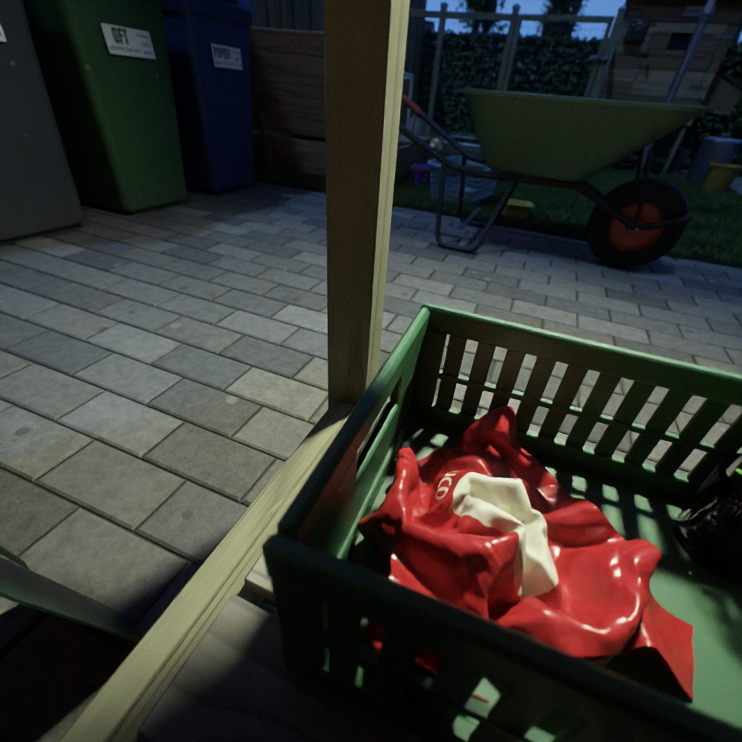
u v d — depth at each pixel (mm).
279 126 2694
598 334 1236
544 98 1329
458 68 5494
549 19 3647
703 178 3915
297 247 1653
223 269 1418
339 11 318
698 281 1708
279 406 847
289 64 2391
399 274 1515
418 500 362
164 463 702
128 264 1378
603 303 1437
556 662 156
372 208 394
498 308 1335
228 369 938
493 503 343
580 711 160
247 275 1391
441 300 1343
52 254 1396
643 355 359
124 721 272
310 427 804
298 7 3103
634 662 297
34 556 557
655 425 395
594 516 351
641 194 1526
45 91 1374
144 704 280
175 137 1870
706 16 2349
